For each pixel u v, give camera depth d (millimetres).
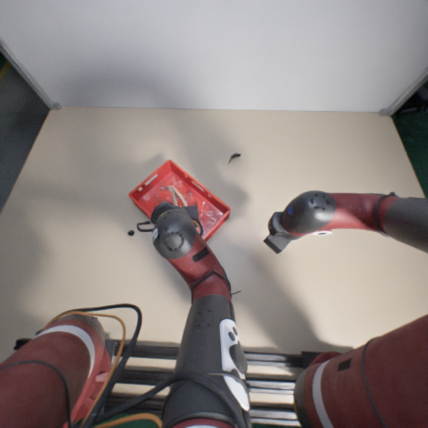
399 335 188
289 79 978
